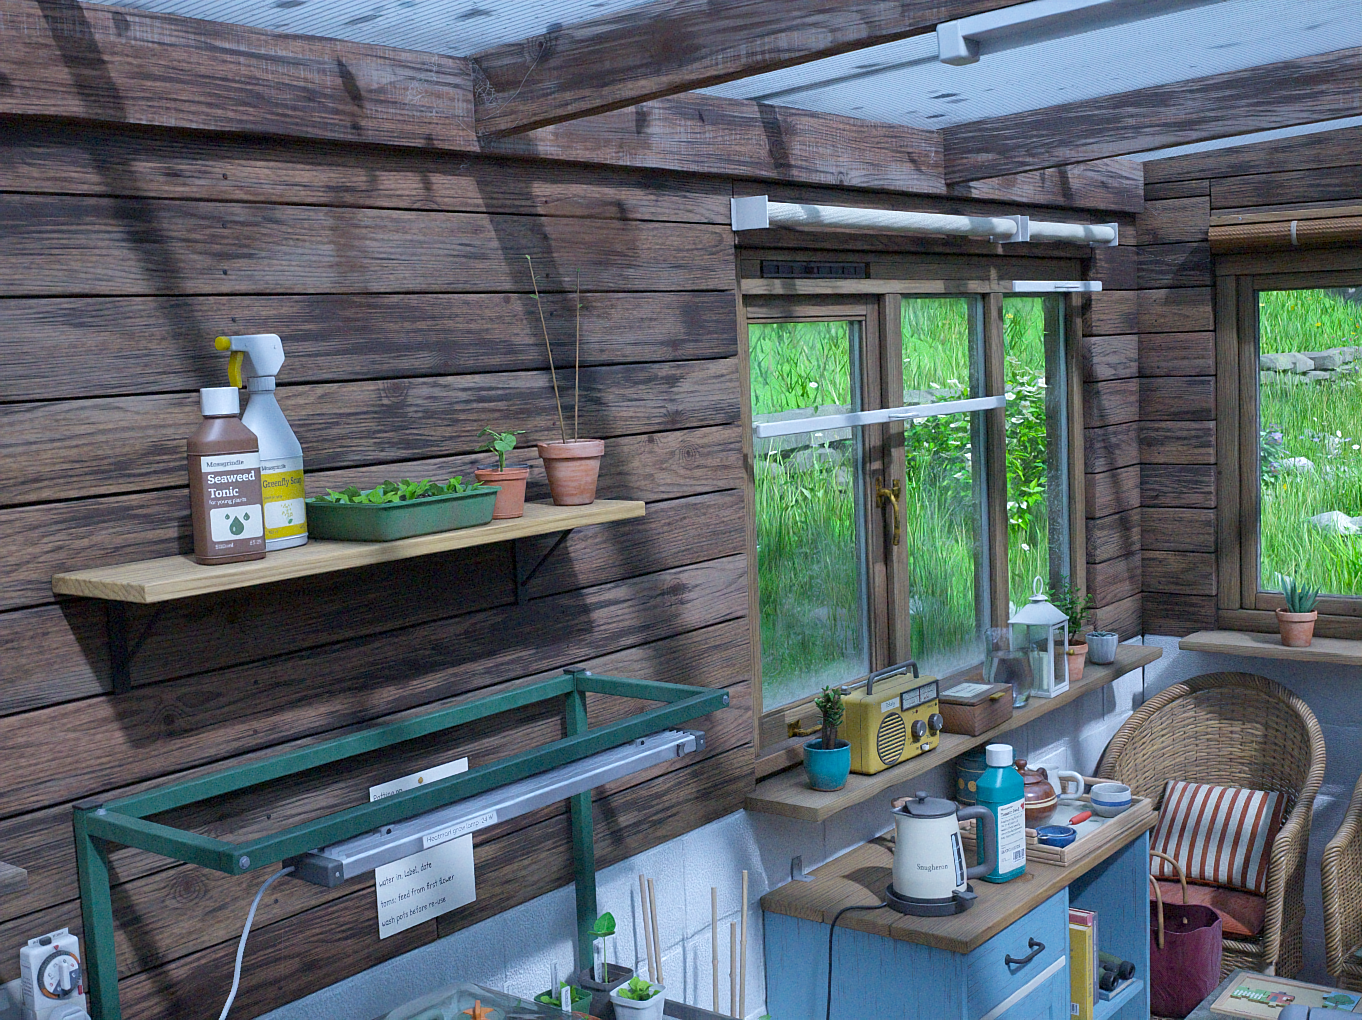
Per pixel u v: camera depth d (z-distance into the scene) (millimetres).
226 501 1879
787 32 1994
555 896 2573
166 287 1973
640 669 2724
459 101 2309
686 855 2839
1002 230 3575
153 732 1977
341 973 2226
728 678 2924
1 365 1805
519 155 2414
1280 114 2990
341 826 1796
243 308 2064
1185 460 4327
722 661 2908
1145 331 4356
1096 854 3172
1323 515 6511
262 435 1977
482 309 2402
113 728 1932
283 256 2111
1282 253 4139
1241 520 4296
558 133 2475
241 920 2089
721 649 2905
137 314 1941
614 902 2687
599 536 2628
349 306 2201
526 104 2270
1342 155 3992
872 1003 2896
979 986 2827
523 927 2514
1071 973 3254
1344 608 4155
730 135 2825
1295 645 4066
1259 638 4201
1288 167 4076
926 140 3367
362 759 2246
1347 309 13887
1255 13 2542
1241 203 4161
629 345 2674
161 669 1983
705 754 2876
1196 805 4128
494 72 2299
